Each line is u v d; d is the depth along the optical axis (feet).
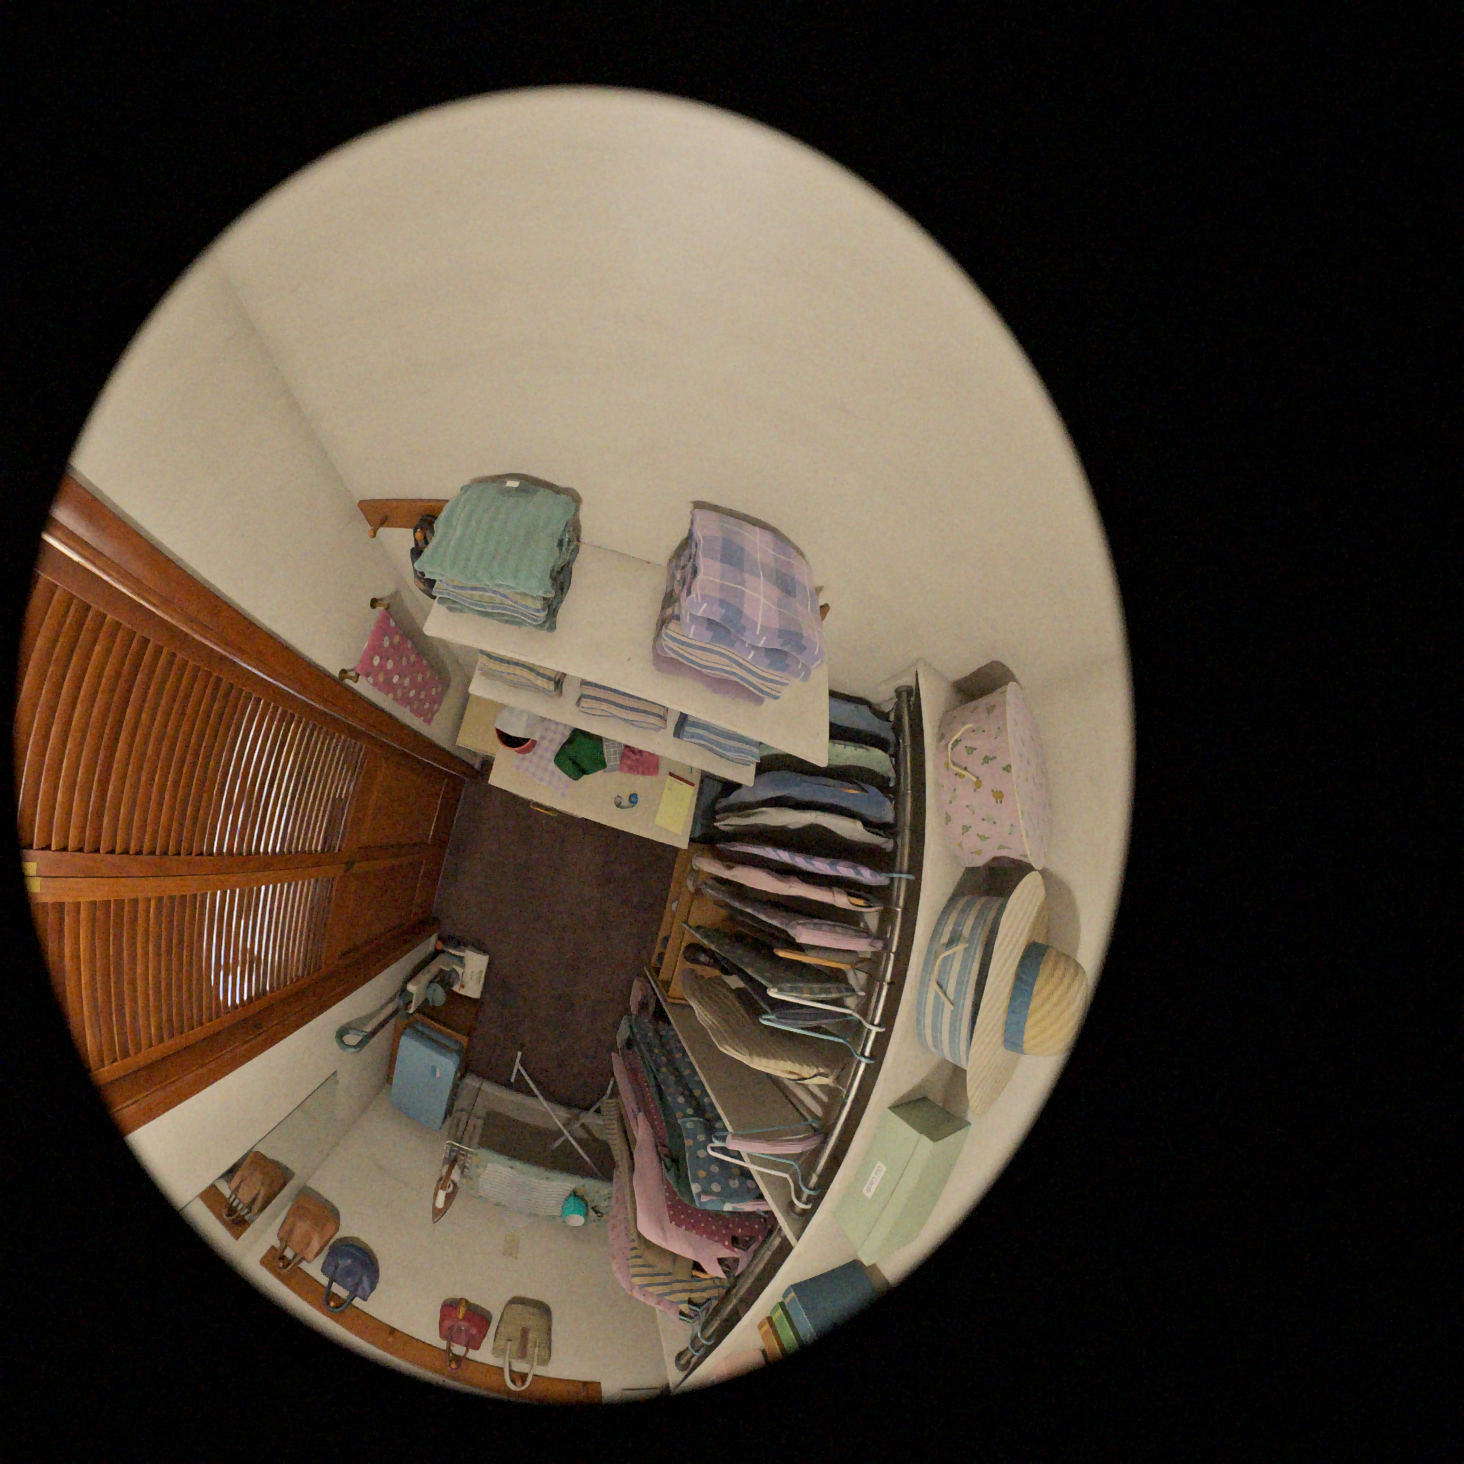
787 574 1.152
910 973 0.994
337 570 1.988
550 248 0.496
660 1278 1.031
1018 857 0.625
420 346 0.862
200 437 0.580
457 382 1.049
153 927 0.790
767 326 0.548
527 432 1.288
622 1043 5.106
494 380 1.035
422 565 1.330
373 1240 1.321
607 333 0.772
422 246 0.451
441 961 5.328
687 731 2.487
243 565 1.163
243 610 1.262
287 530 1.399
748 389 0.789
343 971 3.073
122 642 0.573
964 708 1.096
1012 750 0.677
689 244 0.402
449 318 0.751
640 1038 3.562
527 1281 1.460
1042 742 0.721
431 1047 3.919
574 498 1.633
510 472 1.550
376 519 2.019
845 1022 1.965
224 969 1.360
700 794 6.179
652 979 5.358
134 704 0.704
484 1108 4.549
